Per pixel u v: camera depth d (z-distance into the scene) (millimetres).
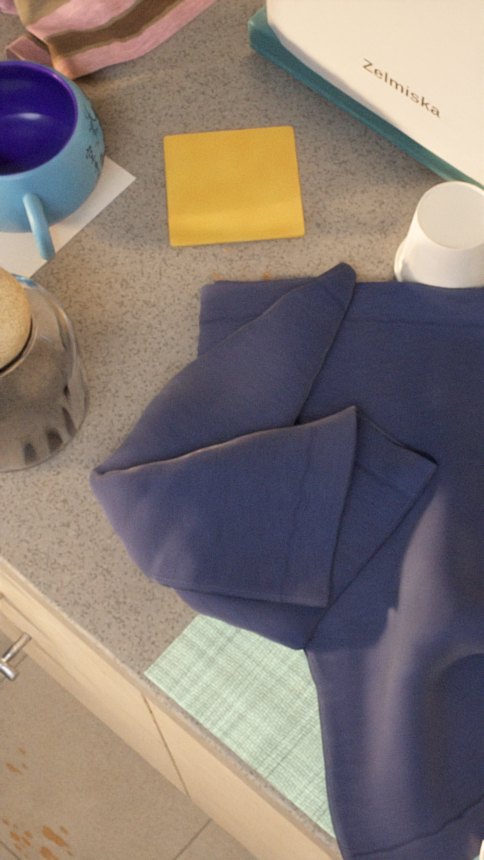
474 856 726
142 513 778
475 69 774
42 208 839
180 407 812
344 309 845
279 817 1012
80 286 877
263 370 826
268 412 813
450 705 754
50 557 807
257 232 885
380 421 826
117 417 841
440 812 729
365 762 746
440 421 815
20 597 1127
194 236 885
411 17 779
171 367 852
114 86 938
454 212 823
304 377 824
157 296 872
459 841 728
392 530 796
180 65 942
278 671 774
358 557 788
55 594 798
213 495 778
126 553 806
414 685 732
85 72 928
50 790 1651
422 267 836
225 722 763
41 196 847
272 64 940
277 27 897
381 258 878
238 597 769
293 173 901
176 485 775
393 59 822
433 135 853
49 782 1655
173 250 885
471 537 781
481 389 833
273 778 750
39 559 807
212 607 772
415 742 729
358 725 755
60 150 842
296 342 830
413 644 736
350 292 847
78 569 804
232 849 1617
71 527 814
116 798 1645
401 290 851
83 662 1166
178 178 902
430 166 891
